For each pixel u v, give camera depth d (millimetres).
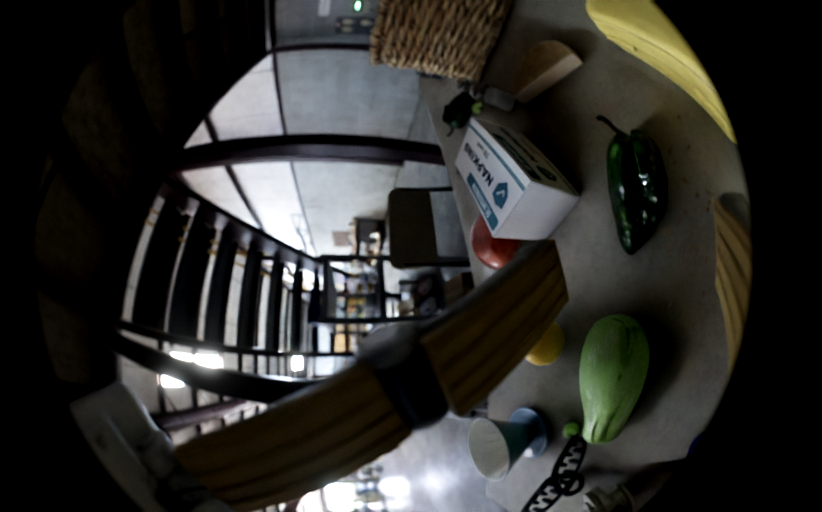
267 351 1536
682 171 61
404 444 3577
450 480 1564
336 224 6797
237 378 570
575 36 126
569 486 88
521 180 201
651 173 79
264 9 1336
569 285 226
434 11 249
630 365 86
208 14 634
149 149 812
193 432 3071
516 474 213
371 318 1207
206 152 956
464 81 330
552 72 183
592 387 111
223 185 4695
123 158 599
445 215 2391
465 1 220
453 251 2189
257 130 3517
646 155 80
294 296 2203
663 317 88
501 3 204
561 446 161
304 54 2258
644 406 74
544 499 92
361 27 1992
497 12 227
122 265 589
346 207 6034
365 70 2679
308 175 4747
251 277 1880
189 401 3517
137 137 669
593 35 97
